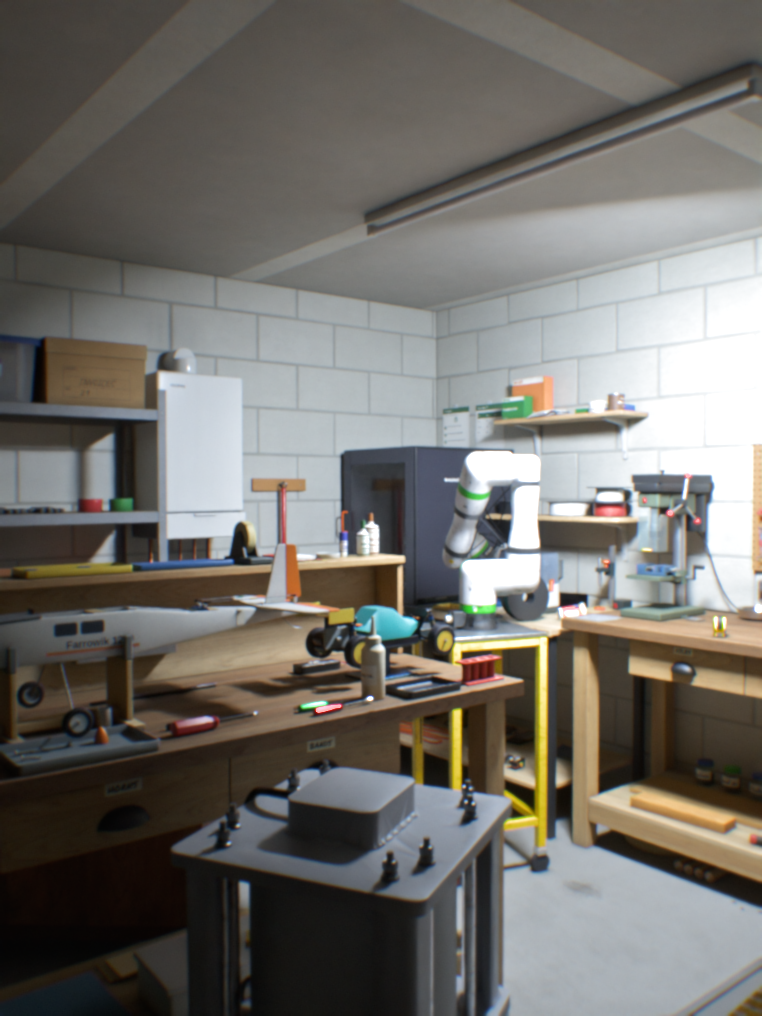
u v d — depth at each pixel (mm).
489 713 2309
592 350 4117
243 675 2402
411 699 2120
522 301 4452
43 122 2355
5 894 2575
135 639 1907
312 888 1251
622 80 2128
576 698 3452
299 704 2075
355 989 1302
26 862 1575
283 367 4339
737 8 1796
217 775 1815
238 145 2536
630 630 3202
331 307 4512
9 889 2575
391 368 4764
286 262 3860
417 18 1846
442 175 2792
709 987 2444
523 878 3166
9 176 2761
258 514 4267
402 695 2136
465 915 1491
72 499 3701
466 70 2082
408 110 2306
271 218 3231
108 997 2035
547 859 3226
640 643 3215
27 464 3583
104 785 1665
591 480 4137
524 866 3268
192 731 1814
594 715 3439
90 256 3731
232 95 2209
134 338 3860
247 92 2193
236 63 2040
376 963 1232
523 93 2205
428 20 1854
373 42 1947
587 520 3883
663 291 3812
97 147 2536
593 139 2411
